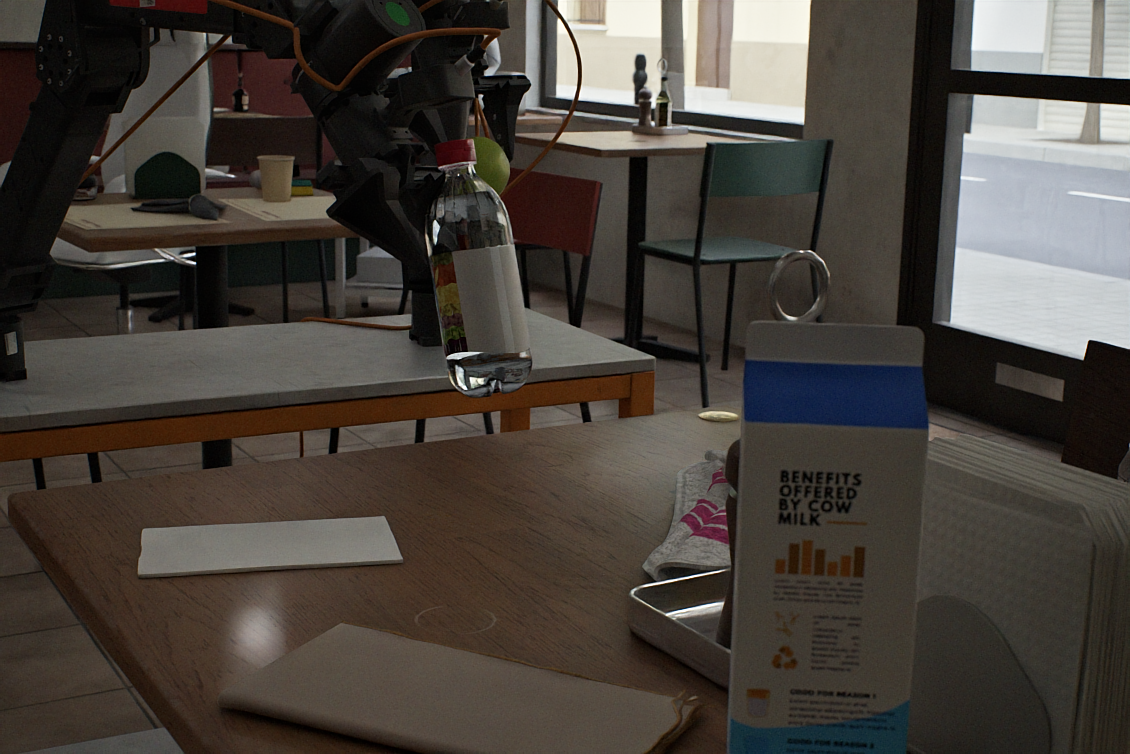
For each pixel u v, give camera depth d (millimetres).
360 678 974
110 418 1532
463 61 1251
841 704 749
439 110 1863
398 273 6103
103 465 4169
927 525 894
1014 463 884
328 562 1205
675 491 1413
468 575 1192
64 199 1552
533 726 913
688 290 6112
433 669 990
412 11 1289
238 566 1192
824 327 752
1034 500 826
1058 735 821
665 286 6250
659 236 6255
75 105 1462
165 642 1055
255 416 1600
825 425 722
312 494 1384
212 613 1107
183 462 4210
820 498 729
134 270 4818
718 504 1315
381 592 1154
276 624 1090
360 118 1282
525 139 5480
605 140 5373
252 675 976
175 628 1079
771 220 5615
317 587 1161
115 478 4056
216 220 3150
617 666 1030
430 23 1624
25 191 1525
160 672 1007
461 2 1823
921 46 4860
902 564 731
